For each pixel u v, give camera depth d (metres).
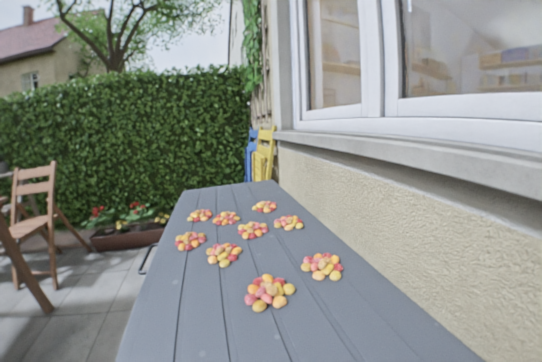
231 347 0.247
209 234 0.583
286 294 0.356
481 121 0.286
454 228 0.288
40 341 0.497
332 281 0.384
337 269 0.408
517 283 0.182
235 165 2.187
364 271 0.407
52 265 0.839
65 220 1.044
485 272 0.231
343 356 0.227
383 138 0.428
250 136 1.960
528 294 0.165
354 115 0.685
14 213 0.807
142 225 1.522
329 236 0.562
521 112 0.225
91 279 0.983
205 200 0.873
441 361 0.189
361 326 0.273
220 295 0.351
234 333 0.270
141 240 1.398
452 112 0.354
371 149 0.420
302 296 0.349
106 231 1.380
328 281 0.385
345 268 0.423
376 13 0.459
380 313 0.294
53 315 0.654
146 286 0.356
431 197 0.331
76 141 1.436
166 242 0.534
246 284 0.383
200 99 1.856
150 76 1.613
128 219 1.286
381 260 0.480
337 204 0.667
